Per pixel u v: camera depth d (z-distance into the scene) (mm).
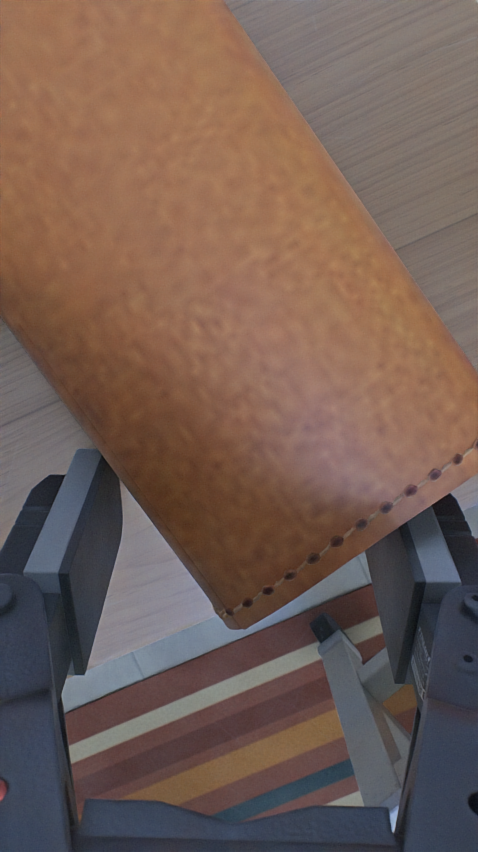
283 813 66
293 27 278
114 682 886
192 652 881
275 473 99
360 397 98
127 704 884
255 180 97
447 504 116
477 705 75
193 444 100
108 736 889
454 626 85
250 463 99
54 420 294
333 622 848
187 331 97
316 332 97
